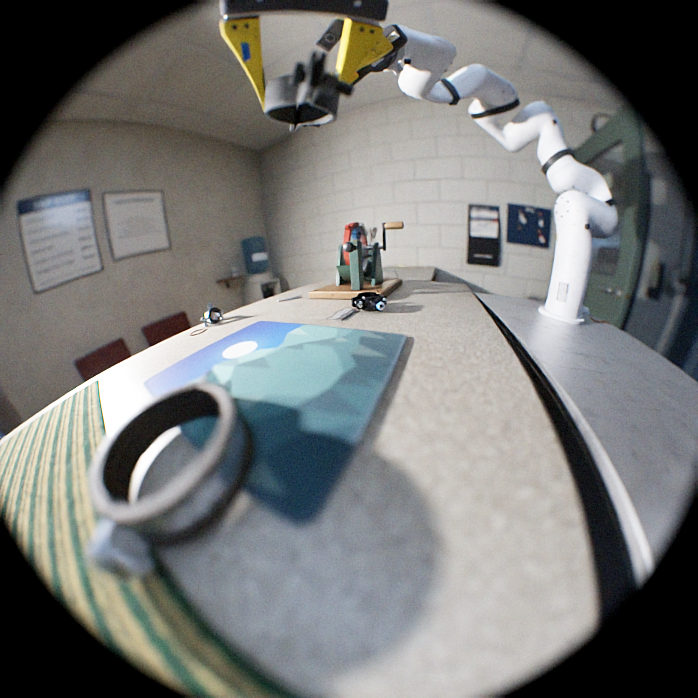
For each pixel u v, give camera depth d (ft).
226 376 0.680
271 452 0.387
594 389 0.419
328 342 0.882
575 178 0.630
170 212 3.747
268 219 6.859
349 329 1.007
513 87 0.491
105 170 1.803
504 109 0.675
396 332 0.961
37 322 1.426
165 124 2.359
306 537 0.241
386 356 0.730
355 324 1.105
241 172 5.262
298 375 0.659
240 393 0.583
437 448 0.376
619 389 0.371
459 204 4.131
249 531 0.243
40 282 1.351
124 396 0.584
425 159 3.876
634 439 0.208
